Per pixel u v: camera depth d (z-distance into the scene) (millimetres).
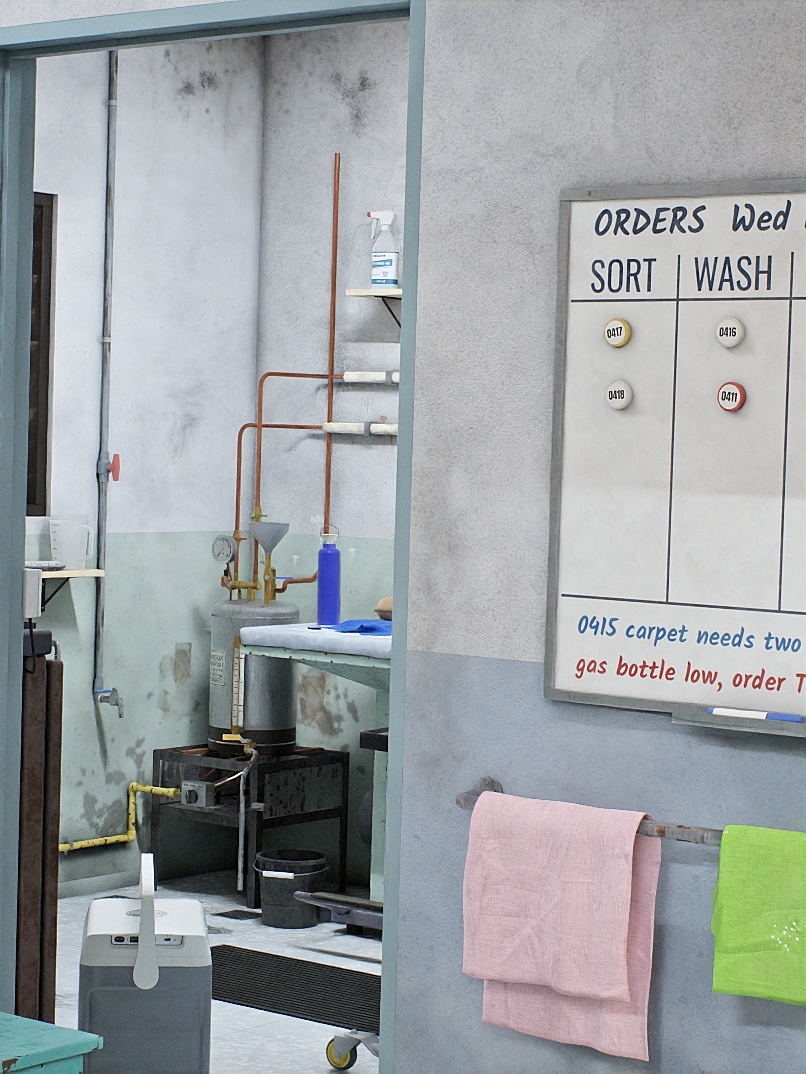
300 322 7867
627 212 3406
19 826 4484
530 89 3518
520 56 3528
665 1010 3402
